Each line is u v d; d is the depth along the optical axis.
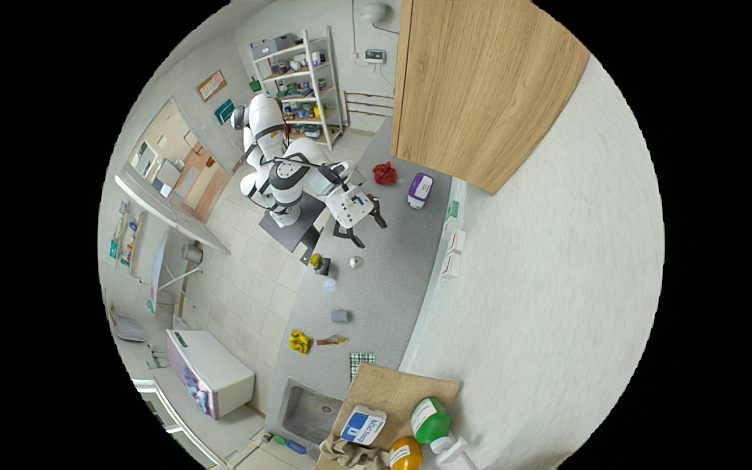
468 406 0.208
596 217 0.095
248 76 1.342
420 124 0.342
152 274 0.836
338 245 0.960
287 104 2.027
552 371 0.097
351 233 0.483
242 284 1.738
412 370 0.612
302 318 0.838
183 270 1.577
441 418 0.175
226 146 1.833
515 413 0.105
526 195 0.284
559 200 0.178
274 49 0.782
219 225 1.970
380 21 0.652
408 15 0.101
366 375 0.271
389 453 0.187
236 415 0.839
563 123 0.138
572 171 0.141
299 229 0.971
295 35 0.820
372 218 1.009
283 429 0.573
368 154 1.157
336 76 1.504
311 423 0.758
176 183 2.370
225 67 0.810
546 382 0.095
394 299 0.881
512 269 0.286
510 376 0.166
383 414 0.232
